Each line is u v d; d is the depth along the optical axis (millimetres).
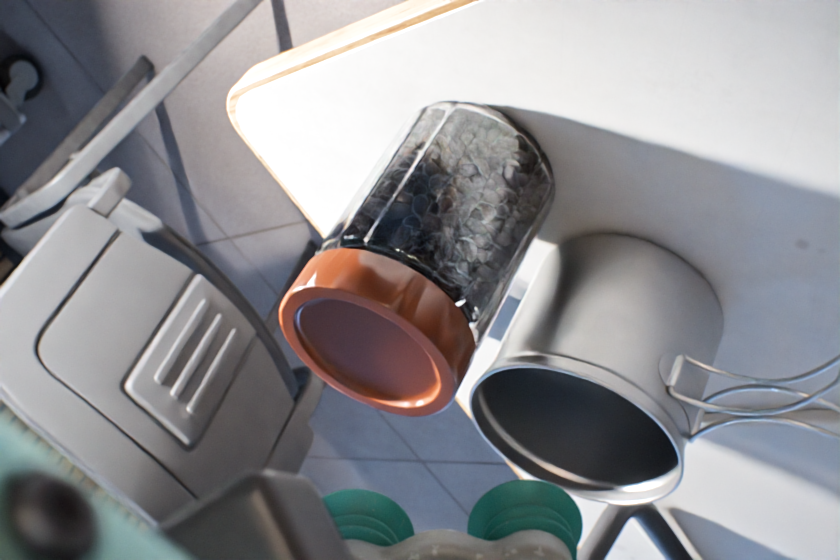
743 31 425
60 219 1240
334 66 557
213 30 1489
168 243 1388
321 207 661
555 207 561
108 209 1277
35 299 1153
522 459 581
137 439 1175
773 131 456
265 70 598
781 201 484
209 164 2016
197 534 129
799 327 542
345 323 471
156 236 1380
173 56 1812
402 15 514
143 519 1180
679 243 537
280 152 637
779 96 440
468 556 251
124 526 53
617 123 496
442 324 449
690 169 496
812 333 541
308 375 1487
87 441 1123
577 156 524
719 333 549
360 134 589
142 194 2220
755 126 459
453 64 516
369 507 272
